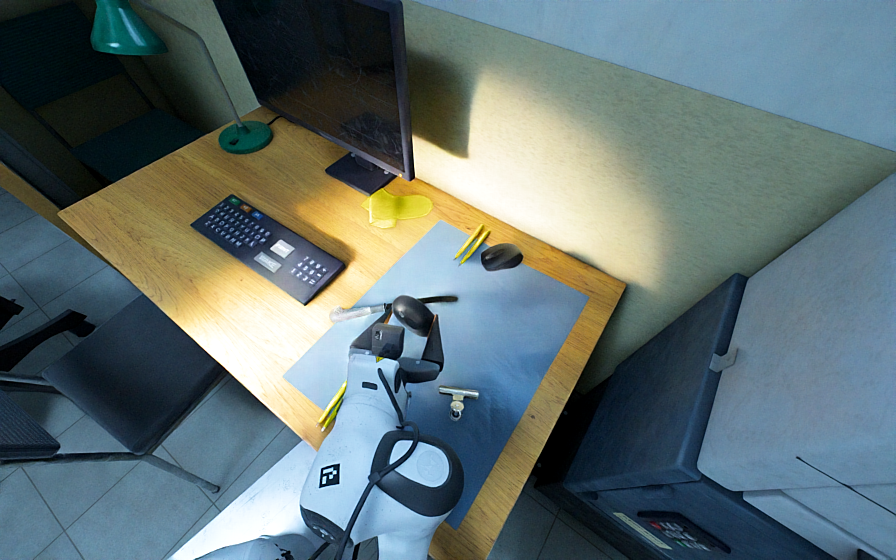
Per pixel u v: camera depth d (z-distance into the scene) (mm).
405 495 363
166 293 757
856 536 344
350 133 747
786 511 378
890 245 350
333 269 781
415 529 386
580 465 818
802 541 407
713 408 474
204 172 978
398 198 924
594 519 1012
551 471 1099
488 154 780
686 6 433
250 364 674
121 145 1479
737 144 499
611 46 507
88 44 1388
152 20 1273
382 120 658
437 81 726
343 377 663
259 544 399
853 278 370
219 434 1285
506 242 861
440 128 811
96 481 1194
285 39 661
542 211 802
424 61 711
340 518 340
